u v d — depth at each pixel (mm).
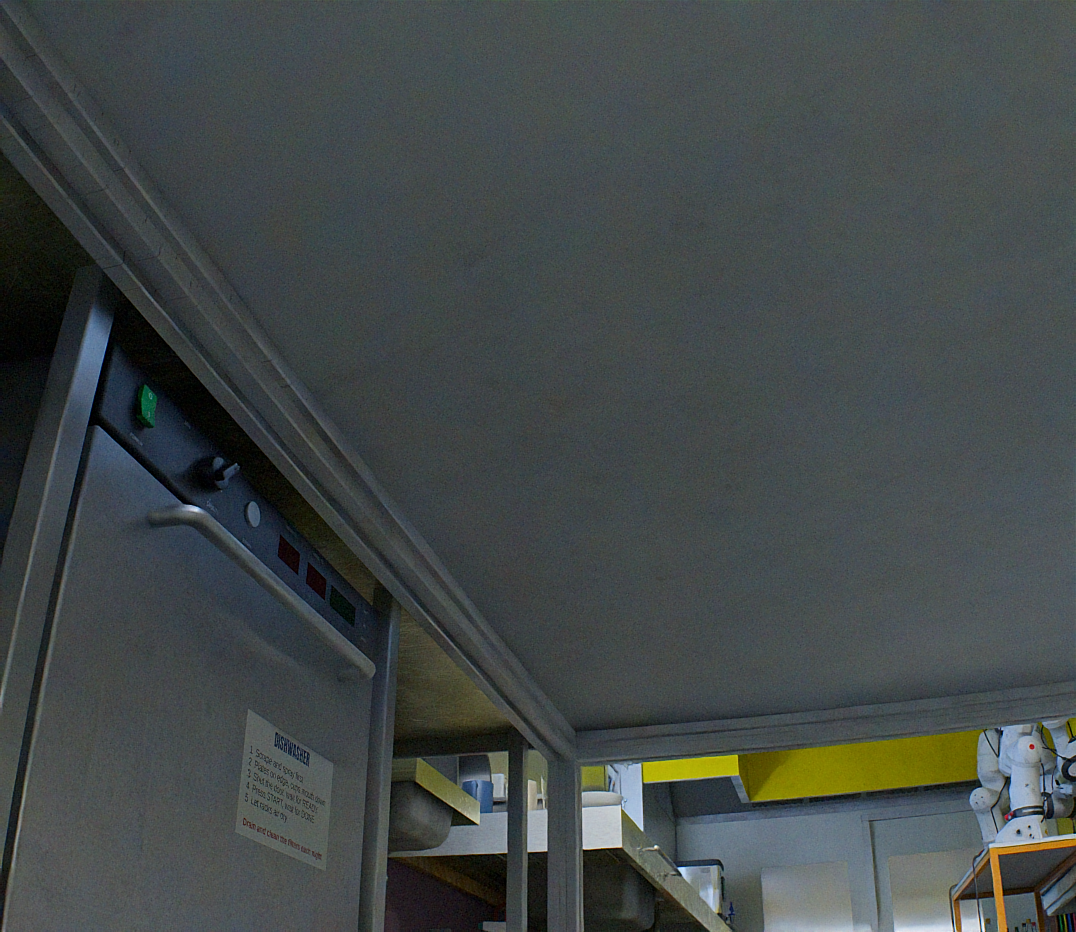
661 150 694
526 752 1973
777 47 621
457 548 1182
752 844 7591
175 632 955
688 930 4449
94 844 796
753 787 7226
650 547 1178
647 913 3343
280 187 722
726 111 665
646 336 862
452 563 1214
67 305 888
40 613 766
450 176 715
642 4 598
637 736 1715
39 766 751
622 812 2621
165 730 917
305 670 1194
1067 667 1525
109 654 856
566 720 1696
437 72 641
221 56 627
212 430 1133
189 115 666
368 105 662
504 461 1026
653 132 681
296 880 1099
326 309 834
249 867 1014
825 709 1659
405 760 2135
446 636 1280
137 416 935
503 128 679
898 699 1626
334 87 650
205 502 1037
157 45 618
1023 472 1040
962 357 880
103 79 638
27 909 709
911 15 597
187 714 954
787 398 934
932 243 763
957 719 1596
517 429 979
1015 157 688
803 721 1658
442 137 686
